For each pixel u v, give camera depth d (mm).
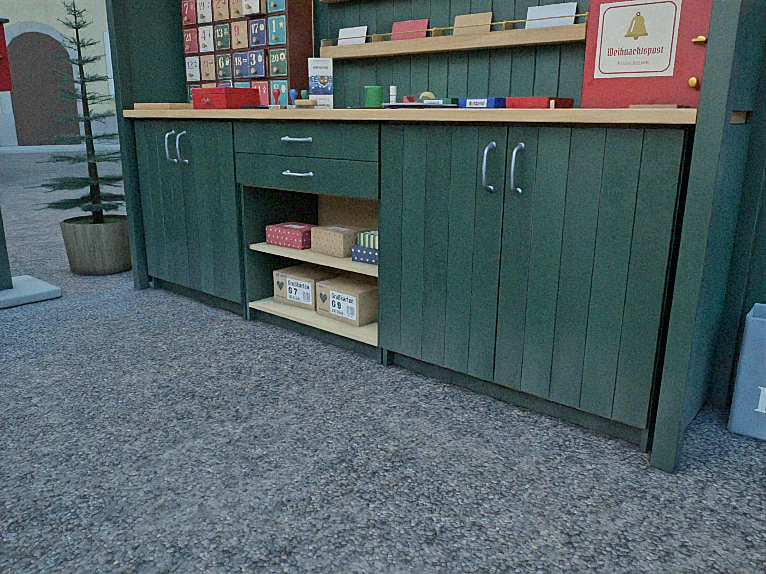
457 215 1956
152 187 3100
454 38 2346
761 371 1770
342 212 2920
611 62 1787
